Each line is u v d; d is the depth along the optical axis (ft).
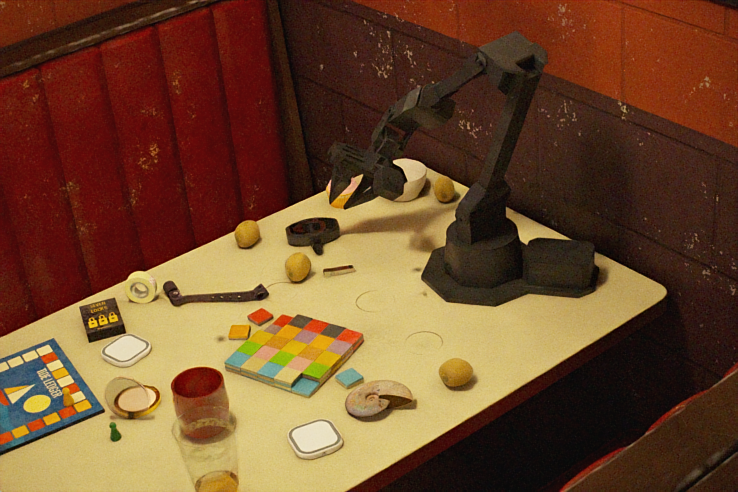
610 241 6.976
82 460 5.840
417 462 5.753
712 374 6.690
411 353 6.360
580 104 6.730
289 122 9.213
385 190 6.768
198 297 6.924
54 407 6.182
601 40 6.395
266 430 5.927
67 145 8.167
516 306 6.635
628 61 6.294
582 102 6.710
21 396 6.285
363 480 5.563
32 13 8.115
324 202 7.818
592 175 6.882
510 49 6.038
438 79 7.709
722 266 6.311
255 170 9.248
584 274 6.616
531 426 8.391
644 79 6.251
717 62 5.799
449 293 6.749
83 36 8.069
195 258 7.372
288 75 9.048
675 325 6.792
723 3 5.620
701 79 5.928
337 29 8.420
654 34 6.067
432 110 6.655
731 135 5.910
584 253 6.697
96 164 8.344
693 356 6.765
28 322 8.480
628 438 7.083
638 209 6.678
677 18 5.897
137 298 6.983
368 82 8.368
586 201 7.012
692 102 6.039
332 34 8.496
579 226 7.151
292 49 9.014
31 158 8.012
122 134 8.430
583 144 6.841
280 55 8.957
